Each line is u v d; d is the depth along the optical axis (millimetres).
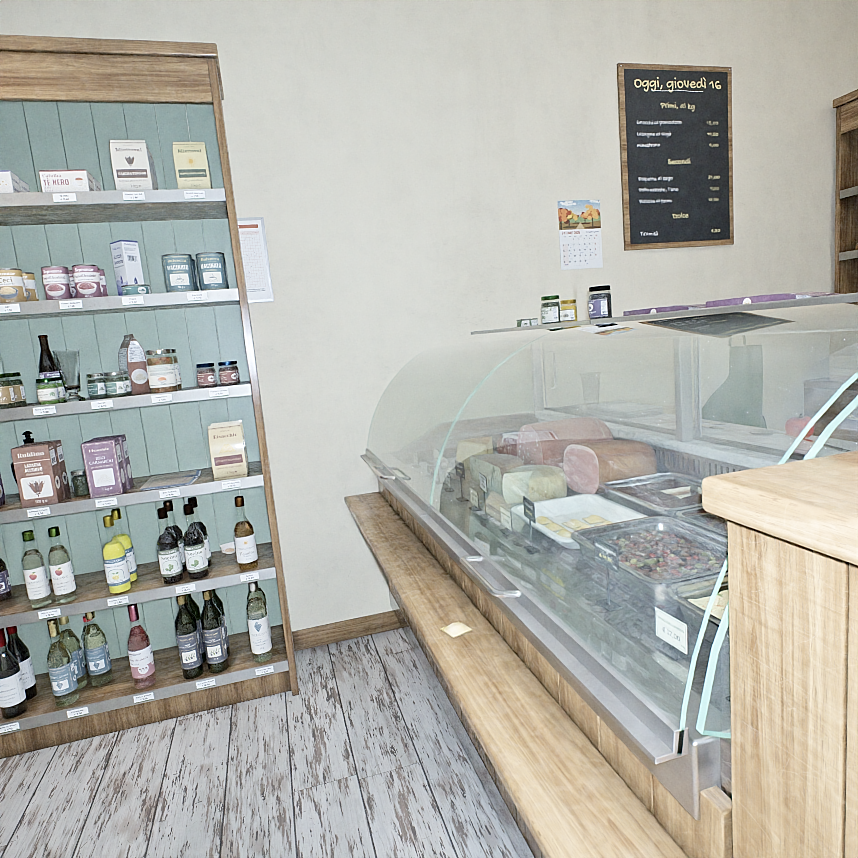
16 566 2209
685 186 2786
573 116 2615
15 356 2129
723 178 2837
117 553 2026
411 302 2516
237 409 2357
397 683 2243
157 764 1912
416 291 2516
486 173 2538
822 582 480
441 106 2453
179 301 1955
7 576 2085
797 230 3011
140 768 1900
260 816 1659
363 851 1515
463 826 1564
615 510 1580
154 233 2203
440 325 2562
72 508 1941
